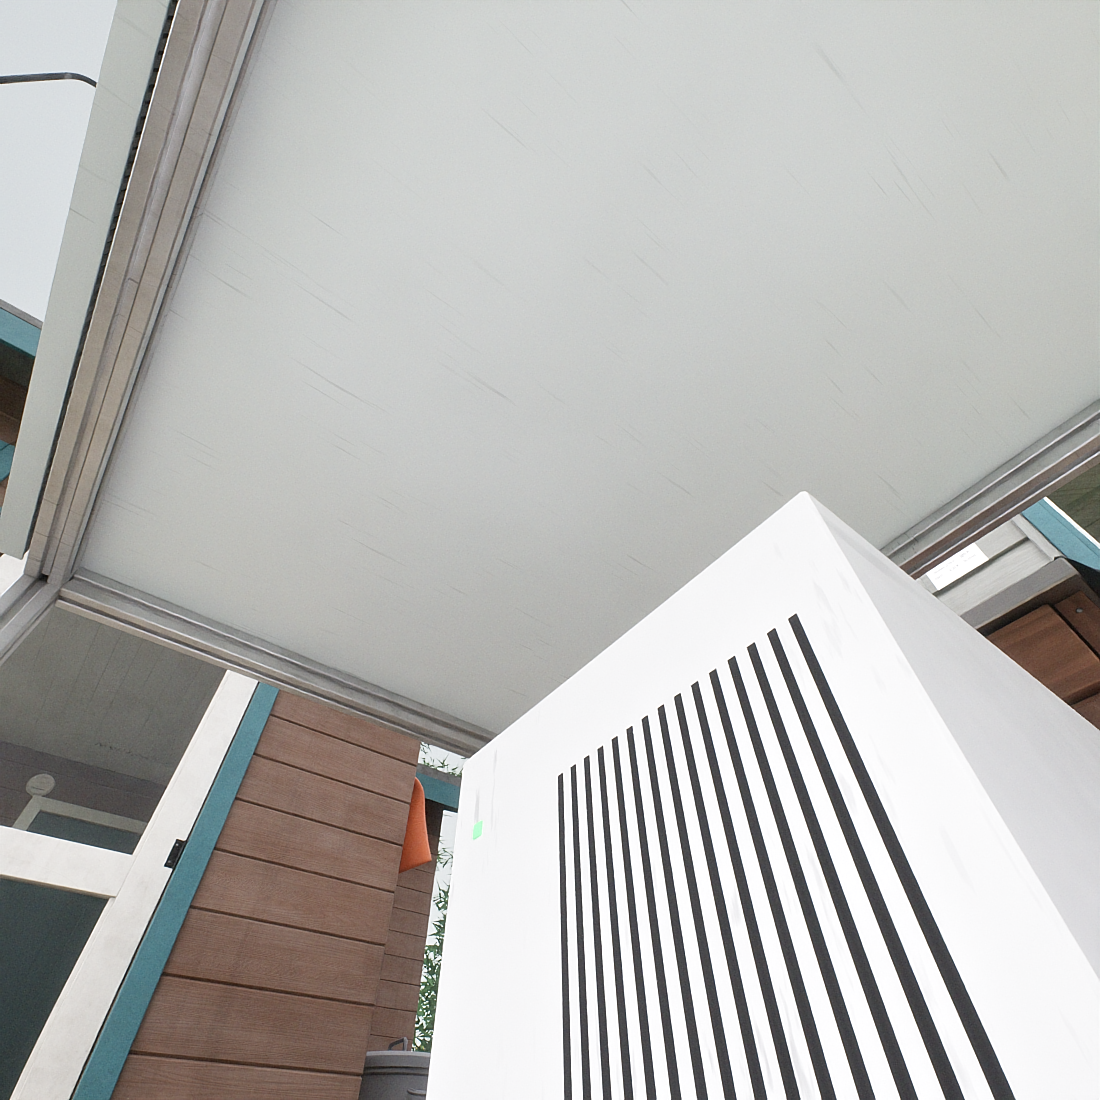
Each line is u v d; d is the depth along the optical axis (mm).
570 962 226
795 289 568
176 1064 1365
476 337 591
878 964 145
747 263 552
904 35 449
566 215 522
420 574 795
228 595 812
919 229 537
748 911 178
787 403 646
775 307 579
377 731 2241
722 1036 167
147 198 470
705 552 783
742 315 583
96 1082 1260
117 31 418
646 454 684
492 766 346
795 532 238
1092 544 1333
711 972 178
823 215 527
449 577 800
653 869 215
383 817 2046
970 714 185
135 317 529
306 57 448
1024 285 571
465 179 502
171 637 814
